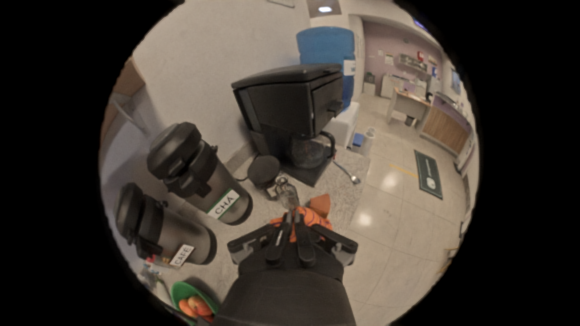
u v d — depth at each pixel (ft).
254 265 0.219
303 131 0.748
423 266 1.156
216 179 0.720
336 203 1.064
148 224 0.333
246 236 0.338
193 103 0.889
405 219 2.678
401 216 2.810
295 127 0.769
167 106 0.676
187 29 0.381
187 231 0.657
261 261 0.235
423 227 2.140
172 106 0.719
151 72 0.372
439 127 3.383
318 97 0.597
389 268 1.856
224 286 0.622
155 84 0.475
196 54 0.651
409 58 5.044
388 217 2.978
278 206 1.158
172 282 0.482
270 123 0.919
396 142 5.156
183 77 0.680
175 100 0.721
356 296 1.619
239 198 0.917
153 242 0.319
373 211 3.297
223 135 1.330
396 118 6.779
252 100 0.850
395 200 3.270
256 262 0.230
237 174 1.567
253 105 0.897
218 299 0.505
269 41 1.187
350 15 2.737
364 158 1.359
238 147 1.585
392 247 2.276
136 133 0.472
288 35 1.345
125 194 0.227
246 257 0.264
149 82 0.408
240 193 1.002
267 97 0.728
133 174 0.502
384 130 6.017
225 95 1.143
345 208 1.009
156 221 0.406
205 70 0.823
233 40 0.846
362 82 9.963
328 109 0.740
